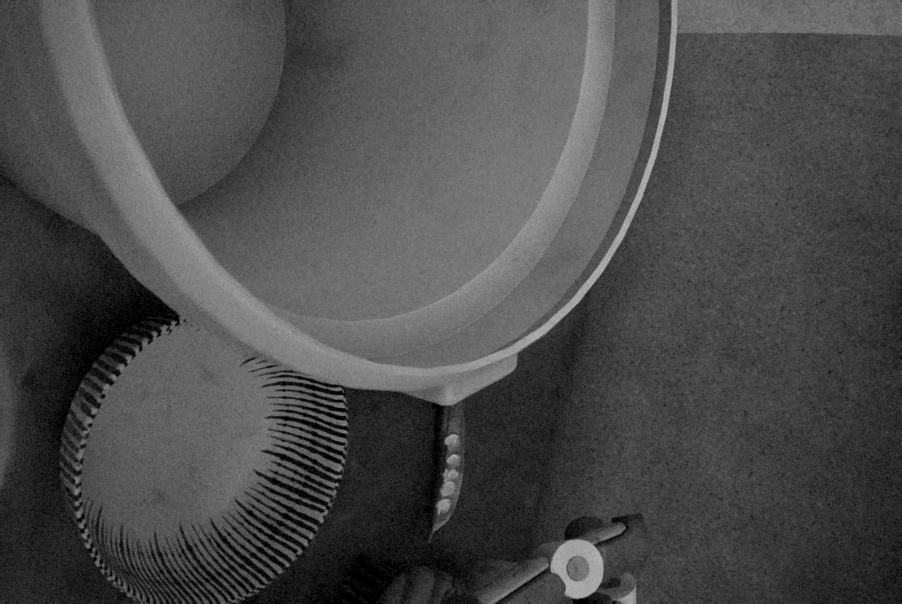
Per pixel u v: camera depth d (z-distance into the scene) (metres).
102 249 0.237
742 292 0.426
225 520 0.275
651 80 0.202
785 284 0.411
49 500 0.233
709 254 0.442
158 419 0.258
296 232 0.220
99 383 0.203
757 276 0.422
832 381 0.385
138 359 0.245
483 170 0.216
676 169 0.464
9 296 0.215
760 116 0.434
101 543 0.228
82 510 0.199
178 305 0.114
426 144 0.230
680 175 0.462
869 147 0.390
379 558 0.367
